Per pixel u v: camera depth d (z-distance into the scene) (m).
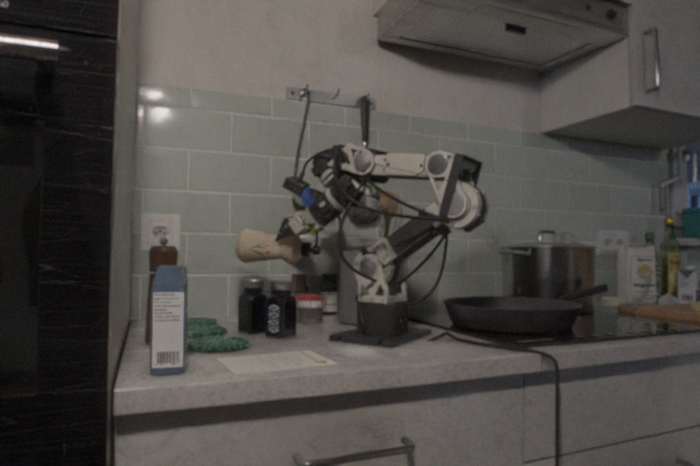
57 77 0.529
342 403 0.674
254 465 0.626
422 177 0.878
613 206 1.709
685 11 1.365
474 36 1.320
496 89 1.536
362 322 0.883
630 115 1.370
